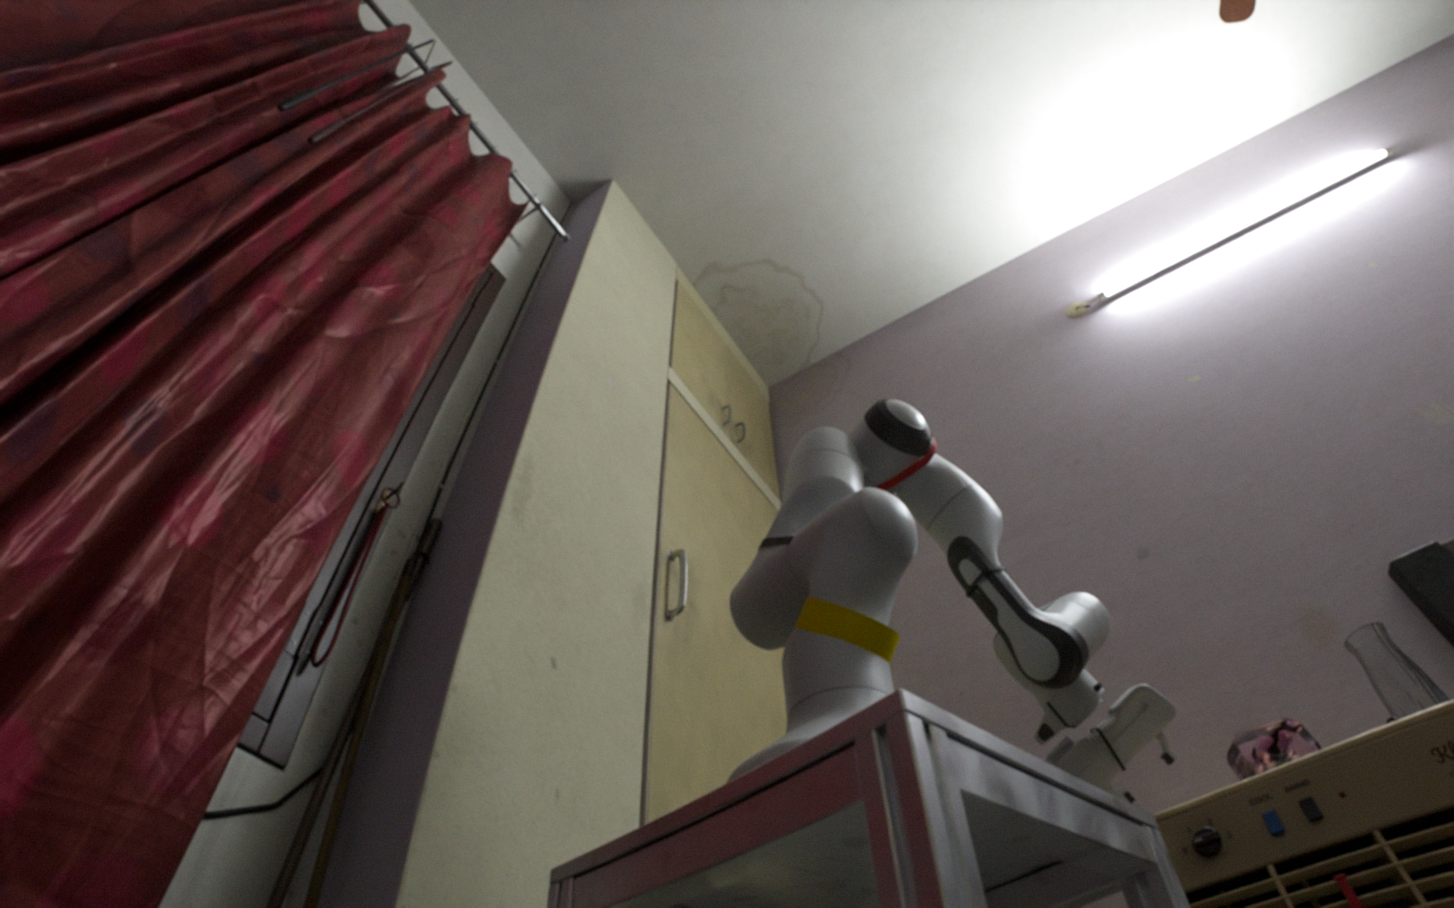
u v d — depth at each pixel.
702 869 0.441
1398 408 1.487
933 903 0.306
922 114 2.458
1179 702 1.404
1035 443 2.136
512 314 1.886
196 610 0.684
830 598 0.720
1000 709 1.647
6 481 0.581
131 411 0.707
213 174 0.943
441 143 1.630
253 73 1.151
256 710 0.821
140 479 0.727
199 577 0.708
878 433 1.034
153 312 0.754
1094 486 1.908
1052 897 0.566
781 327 3.026
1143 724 0.941
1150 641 1.534
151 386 0.745
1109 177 2.603
